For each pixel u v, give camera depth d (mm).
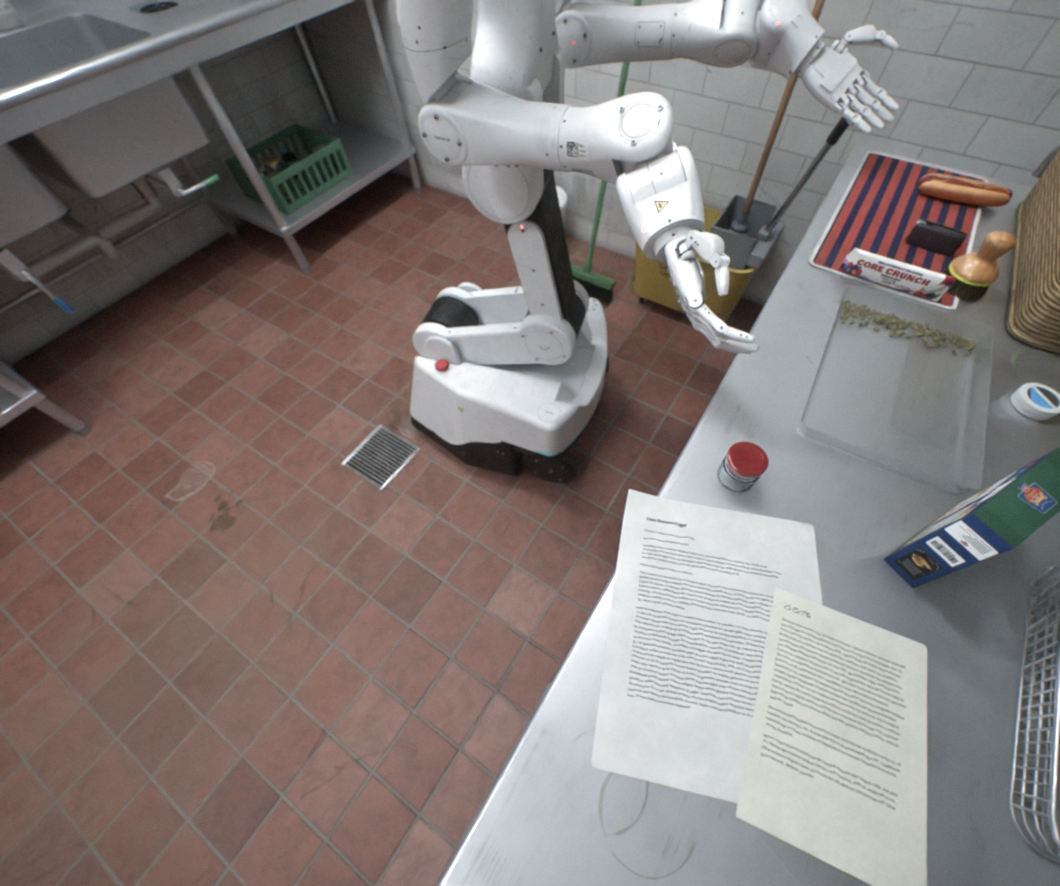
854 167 929
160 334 1994
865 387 628
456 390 1313
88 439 1706
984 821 384
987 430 589
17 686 1268
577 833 386
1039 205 755
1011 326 673
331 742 1182
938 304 709
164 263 2209
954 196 835
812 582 491
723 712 429
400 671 1267
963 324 690
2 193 1306
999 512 393
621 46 868
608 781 404
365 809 1108
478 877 372
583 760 413
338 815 1103
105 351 1946
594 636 468
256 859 1064
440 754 1164
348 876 1044
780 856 375
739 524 528
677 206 561
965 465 563
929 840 379
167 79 1489
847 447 578
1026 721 421
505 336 1235
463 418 1375
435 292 2102
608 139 584
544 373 1434
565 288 1148
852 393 625
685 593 487
